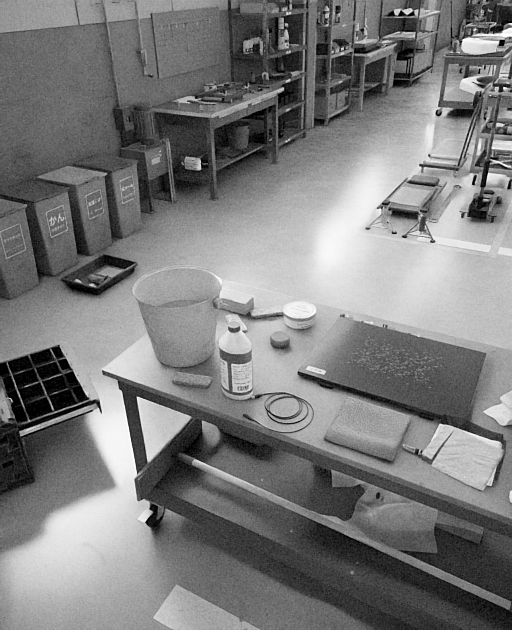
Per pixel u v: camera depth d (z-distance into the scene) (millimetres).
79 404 2342
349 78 8140
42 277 3961
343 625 1807
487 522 1339
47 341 3255
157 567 1994
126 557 2031
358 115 8313
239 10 6048
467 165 6050
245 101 5287
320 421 1543
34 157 4118
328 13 7224
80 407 2358
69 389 2439
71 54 4211
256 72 6653
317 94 7883
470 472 1367
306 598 1885
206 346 1761
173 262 4138
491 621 1578
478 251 4194
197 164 5444
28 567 2008
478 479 1350
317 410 1582
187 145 5752
